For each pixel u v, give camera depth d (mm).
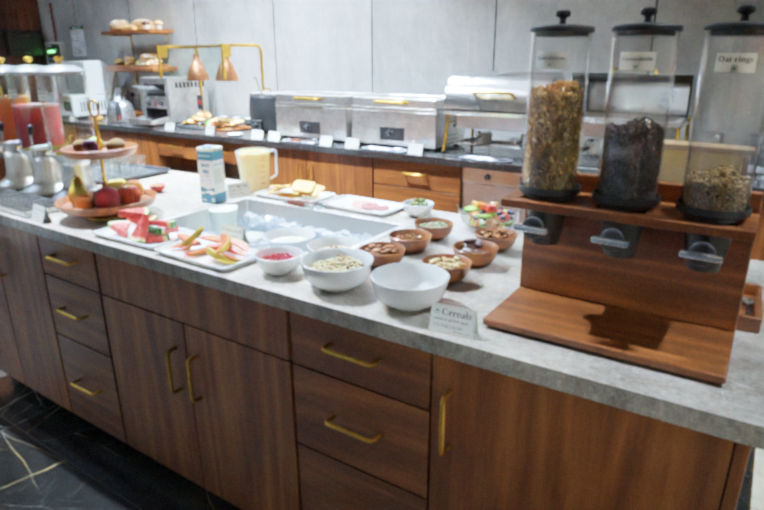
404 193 3491
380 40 4105
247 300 1518
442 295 1282
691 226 1000
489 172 3154
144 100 4946
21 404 2543
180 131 4470
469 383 1203
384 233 1859
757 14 2888
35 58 6372
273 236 2025
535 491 1185
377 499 1453
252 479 1731
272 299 1416
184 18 5105
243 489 1773
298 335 1447
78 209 1912
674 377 1023
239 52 4858
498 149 3549
